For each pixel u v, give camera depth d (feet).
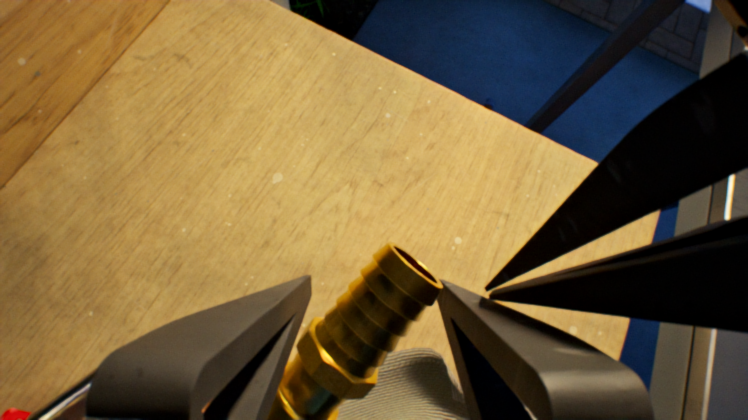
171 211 0.915
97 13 0.899
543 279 0.343
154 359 0.227
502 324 0.309
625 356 3.815
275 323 0.347
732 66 0.220
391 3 4.769
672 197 0.250
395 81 1.079
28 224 0.875
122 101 0.982
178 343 0.249
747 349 0.853
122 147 0.948
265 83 1.037
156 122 0.975
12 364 0.795
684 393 0.874
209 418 0.317
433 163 1.019
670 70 4.906
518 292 0.335
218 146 0.973
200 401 0.225
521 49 4.766
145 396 0.215
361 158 1.003
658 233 4.235
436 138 1.041
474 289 0.934
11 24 0.749
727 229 0.322
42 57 0.832
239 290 0.880
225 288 0.878
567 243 0.300
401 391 0.820
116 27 0.962
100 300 0.845
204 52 1.046
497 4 4.933
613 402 0.216
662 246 0.324
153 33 1.047
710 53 1.263
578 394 0.218
